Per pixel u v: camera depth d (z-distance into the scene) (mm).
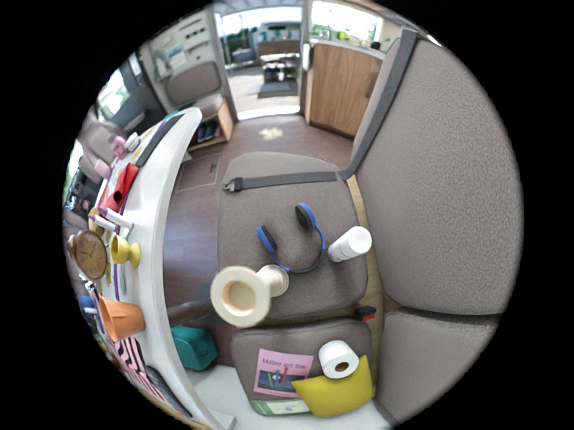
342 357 248
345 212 483
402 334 219
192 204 985
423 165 185
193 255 857
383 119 255
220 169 1090
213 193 1015
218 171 1084
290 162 550
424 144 167
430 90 92
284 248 443
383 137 283
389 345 255
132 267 135
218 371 499
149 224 162
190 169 1106
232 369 561
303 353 328
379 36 315
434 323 138
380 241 373
